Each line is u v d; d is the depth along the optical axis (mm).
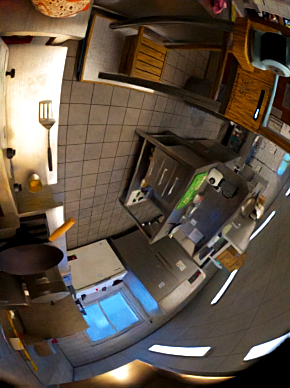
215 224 1507
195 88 1644
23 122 525
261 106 351
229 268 1301
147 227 3227
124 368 360
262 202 1707
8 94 437
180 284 2048
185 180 1257
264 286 621
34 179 618
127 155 1914
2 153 369
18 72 414
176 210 1447
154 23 614
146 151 1758
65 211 1889
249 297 697
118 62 1047
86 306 2055
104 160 1765
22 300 567
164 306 1668
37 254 677
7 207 482
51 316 917
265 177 2858
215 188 1451
